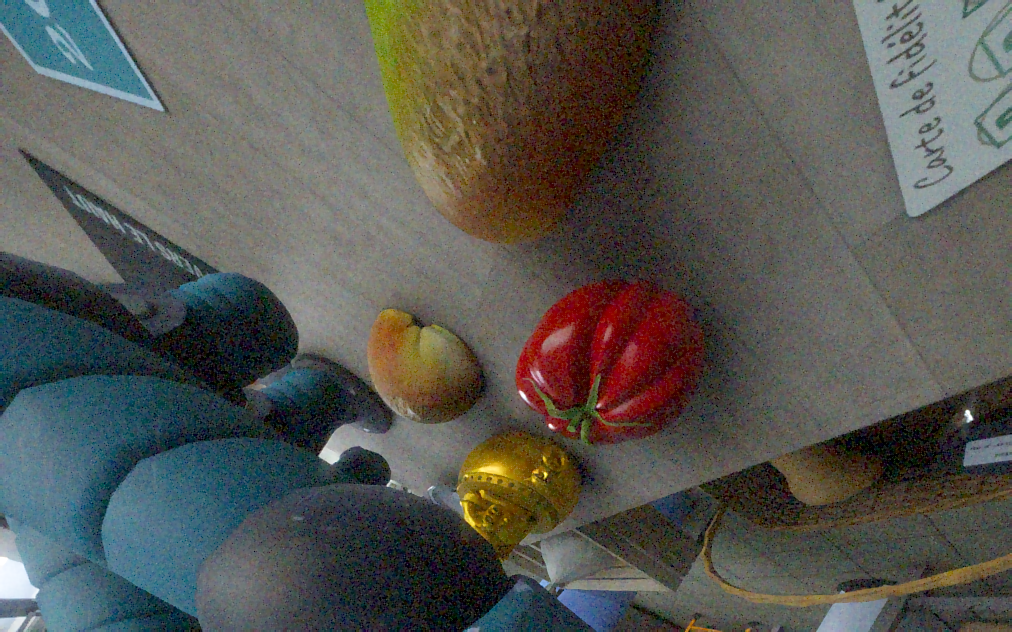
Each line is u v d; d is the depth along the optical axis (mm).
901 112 92
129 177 192
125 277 277
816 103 96
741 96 99
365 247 183
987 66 83
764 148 107
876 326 139
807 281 133
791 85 95
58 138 185
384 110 129
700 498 1494
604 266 152
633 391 153
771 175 111
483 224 125
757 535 1615
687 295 152
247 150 158
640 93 105
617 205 131
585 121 100
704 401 200
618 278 155
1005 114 88
